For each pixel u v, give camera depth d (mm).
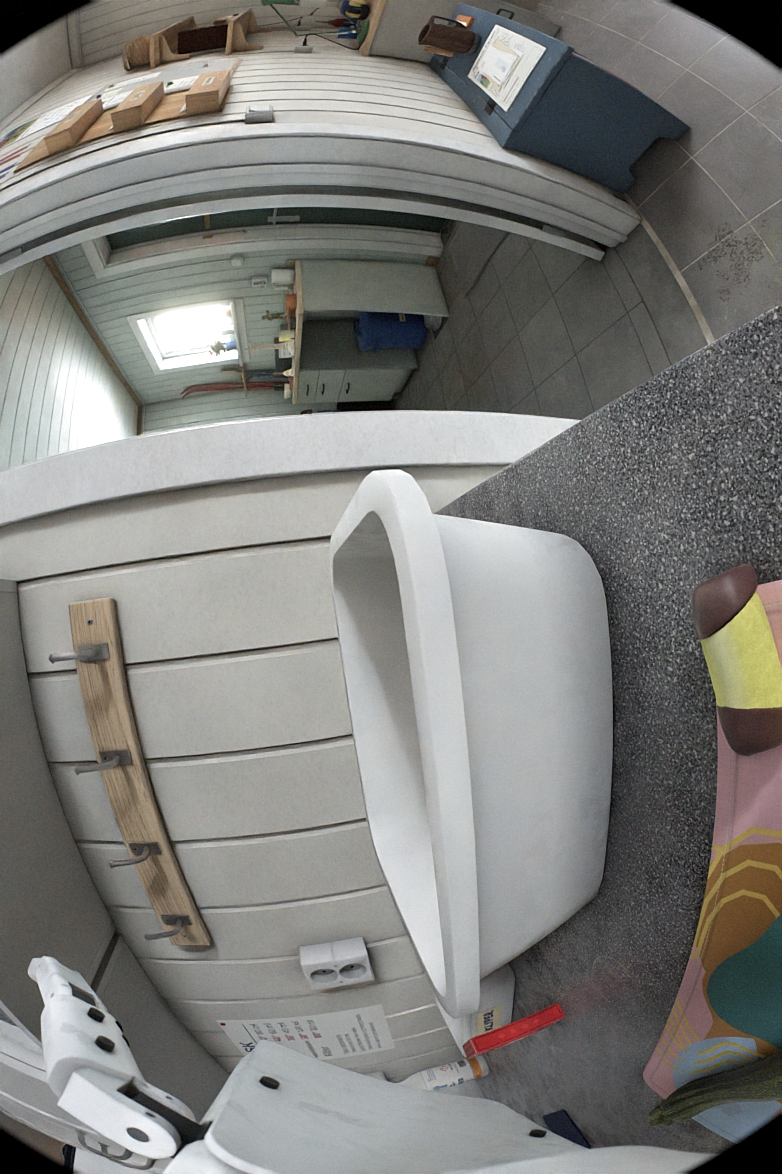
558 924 182
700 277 617
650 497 159
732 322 592
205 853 416
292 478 461
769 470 96
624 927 167
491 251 1468
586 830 187
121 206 530
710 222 486
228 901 416
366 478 186
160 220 626
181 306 2052
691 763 142
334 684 462
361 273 1968
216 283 1938
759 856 92
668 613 157
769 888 80
